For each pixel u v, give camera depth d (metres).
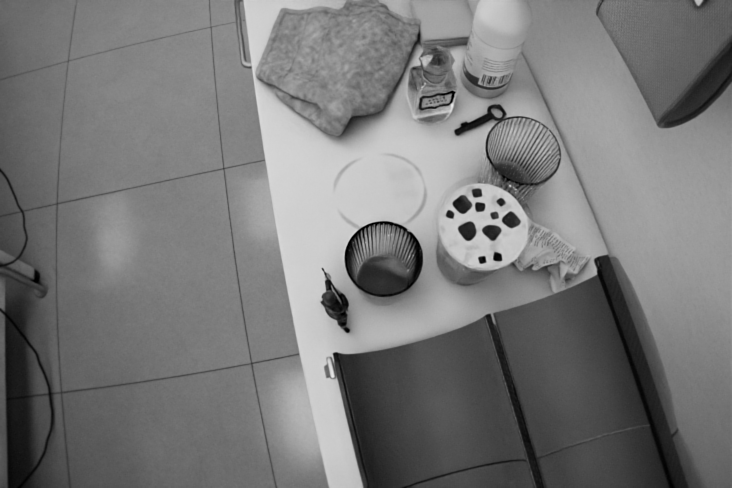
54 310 1.377
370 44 0.714
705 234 0.438
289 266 0.604
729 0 0.269
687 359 0.485
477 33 0.626
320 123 0.681
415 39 0.748
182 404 1.280
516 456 0.457
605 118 0.581
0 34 1.875
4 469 1.007
